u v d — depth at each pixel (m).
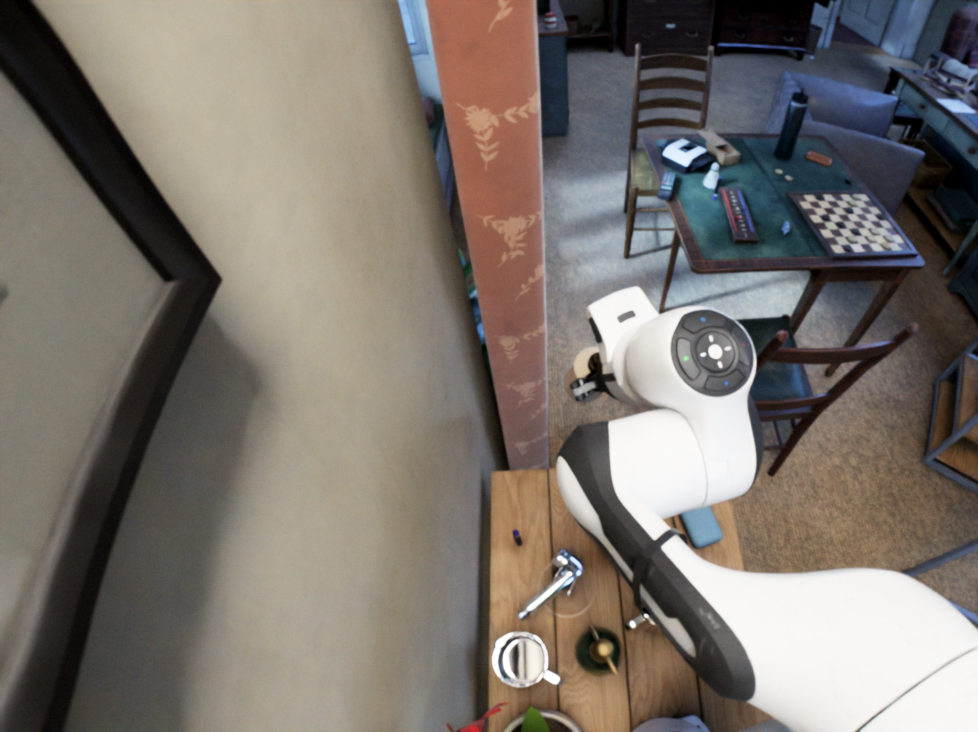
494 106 0.514
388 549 0.413
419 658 0.469
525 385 0.999
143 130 0.154
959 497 1.510
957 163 2.283
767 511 1.618
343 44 0.354
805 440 1.754
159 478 0.164
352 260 0.373
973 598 1.291
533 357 0.930
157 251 0.148
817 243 1.379
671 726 0.651
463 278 0.922
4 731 0.077
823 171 1.608
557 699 0.743
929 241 2.329
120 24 0.133
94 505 0.113
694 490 0.365
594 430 0.388
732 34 3.820
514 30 0.450
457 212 2.840
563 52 2.760
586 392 0.598
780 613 0.217
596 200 2.766
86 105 0.107
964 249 1.980
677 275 2.339
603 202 2.748
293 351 0.276
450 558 0.654
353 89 0.379
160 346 0.146
